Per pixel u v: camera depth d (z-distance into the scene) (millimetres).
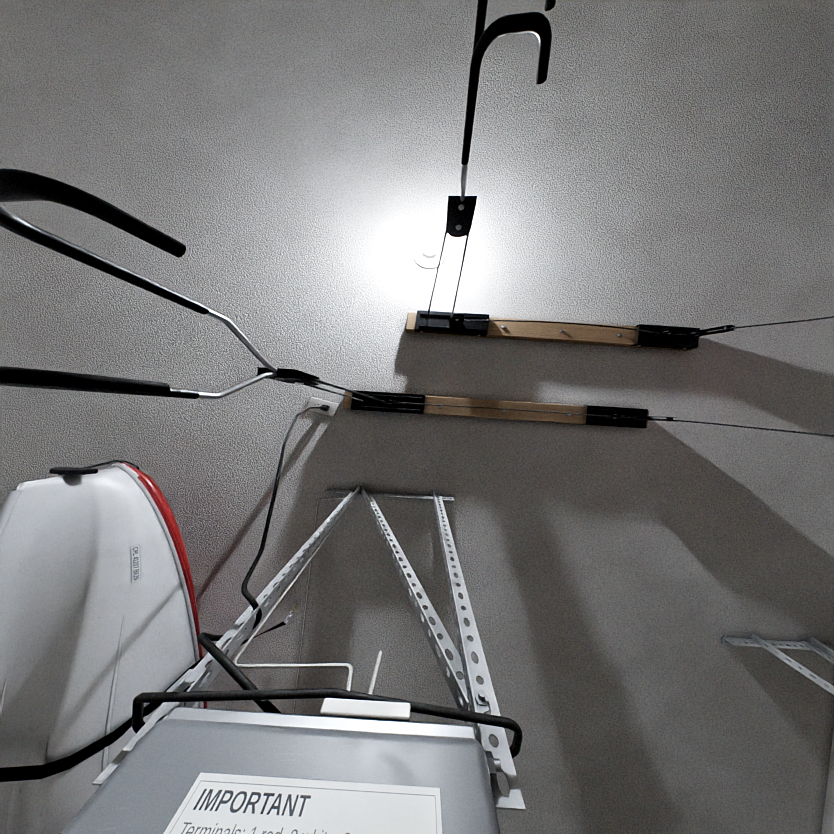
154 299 912
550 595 912
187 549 912
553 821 912
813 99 912
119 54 912
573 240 912
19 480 912
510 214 912
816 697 912
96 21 912
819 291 912
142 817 148
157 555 665
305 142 912
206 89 912
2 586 523
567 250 912
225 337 912
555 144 912
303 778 168
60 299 912
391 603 912
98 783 187
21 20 912
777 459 912
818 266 912
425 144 912
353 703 215
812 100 912
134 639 582
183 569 699
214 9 912
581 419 874
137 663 575
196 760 173
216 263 912
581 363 912
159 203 912
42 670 534
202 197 912
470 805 161
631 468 912
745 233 912
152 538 672
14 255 912
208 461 912
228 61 912
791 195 912
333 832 147
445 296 912
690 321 912
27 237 106
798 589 912
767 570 912
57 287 912
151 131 912
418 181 912
